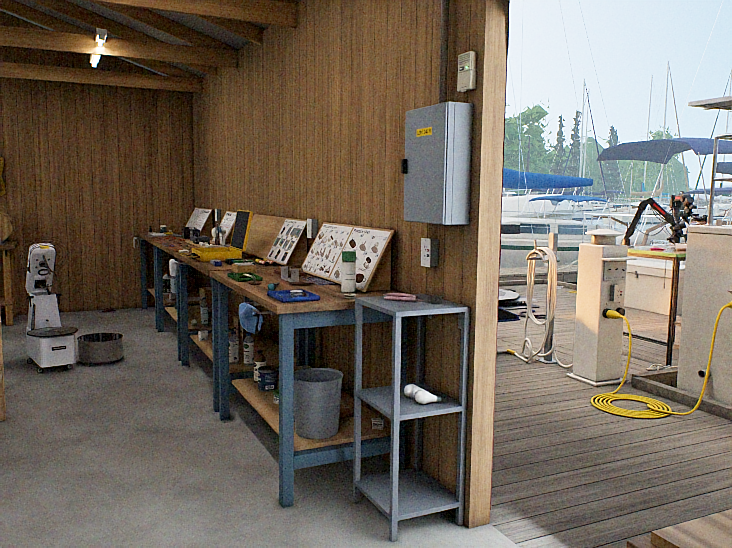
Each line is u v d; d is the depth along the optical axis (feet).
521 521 8.797
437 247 8.983
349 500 9.334
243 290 10.146
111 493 9.466
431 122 8.275
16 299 22.974
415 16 9.327
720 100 13.491
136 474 10.112
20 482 9.794
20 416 12.659
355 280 9.820
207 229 21.973
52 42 16.419
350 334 11.895
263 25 15.987
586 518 8.905
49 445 11.229
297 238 13.396
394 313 7.908
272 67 15.519
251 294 9.723
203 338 15.846
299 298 8.954
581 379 15.530
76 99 23.073
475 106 8.079
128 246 24.360
